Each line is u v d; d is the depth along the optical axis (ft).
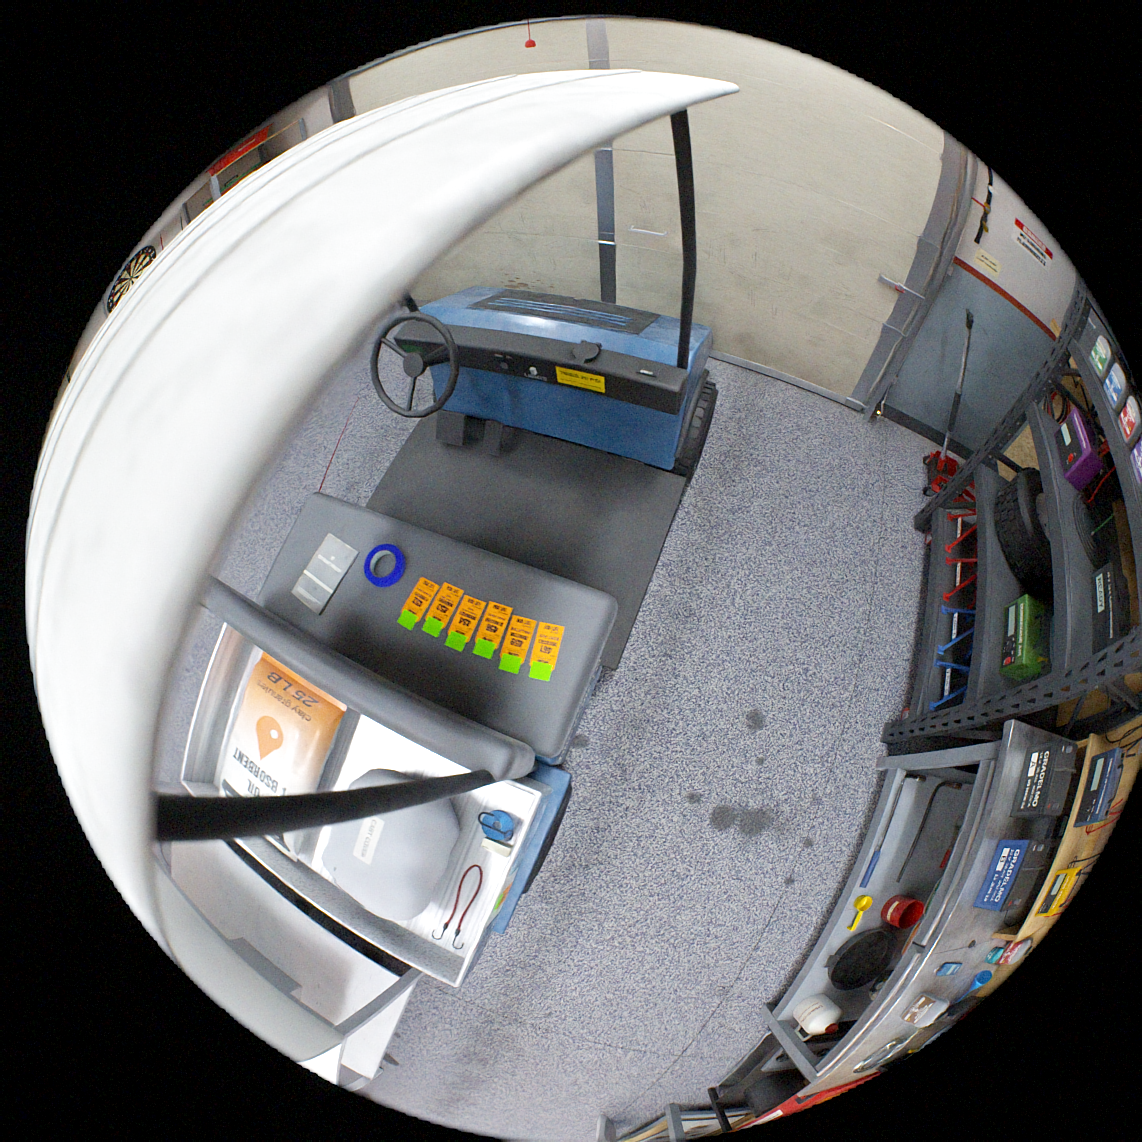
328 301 0.365
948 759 3.712
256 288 0.381
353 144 0.763
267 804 0.799
